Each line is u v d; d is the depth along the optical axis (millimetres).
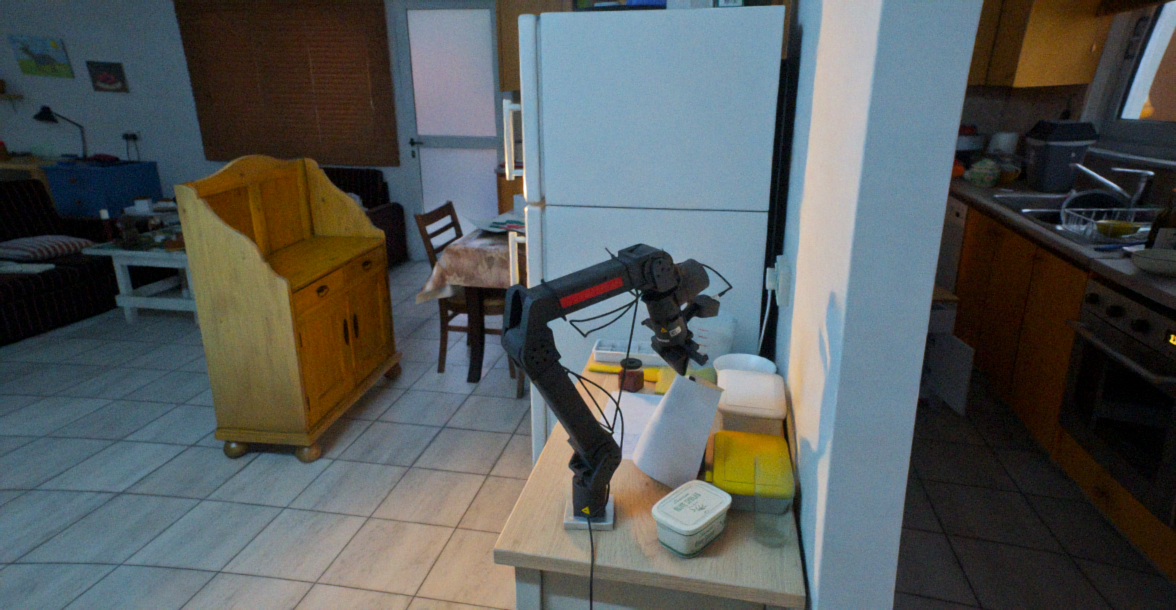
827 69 1219
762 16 1703
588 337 2044
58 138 6565
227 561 2454
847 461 959
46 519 2751
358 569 2392
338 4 5608
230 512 2714
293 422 2983
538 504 1281
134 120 6359
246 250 2779
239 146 6138
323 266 3122
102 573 2447
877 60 811
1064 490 2844
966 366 3067
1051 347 2895
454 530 2576
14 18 6292
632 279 1132
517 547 1169
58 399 3685
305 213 3598
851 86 950
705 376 1763
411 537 2543
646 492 1314
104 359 4155
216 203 2964
